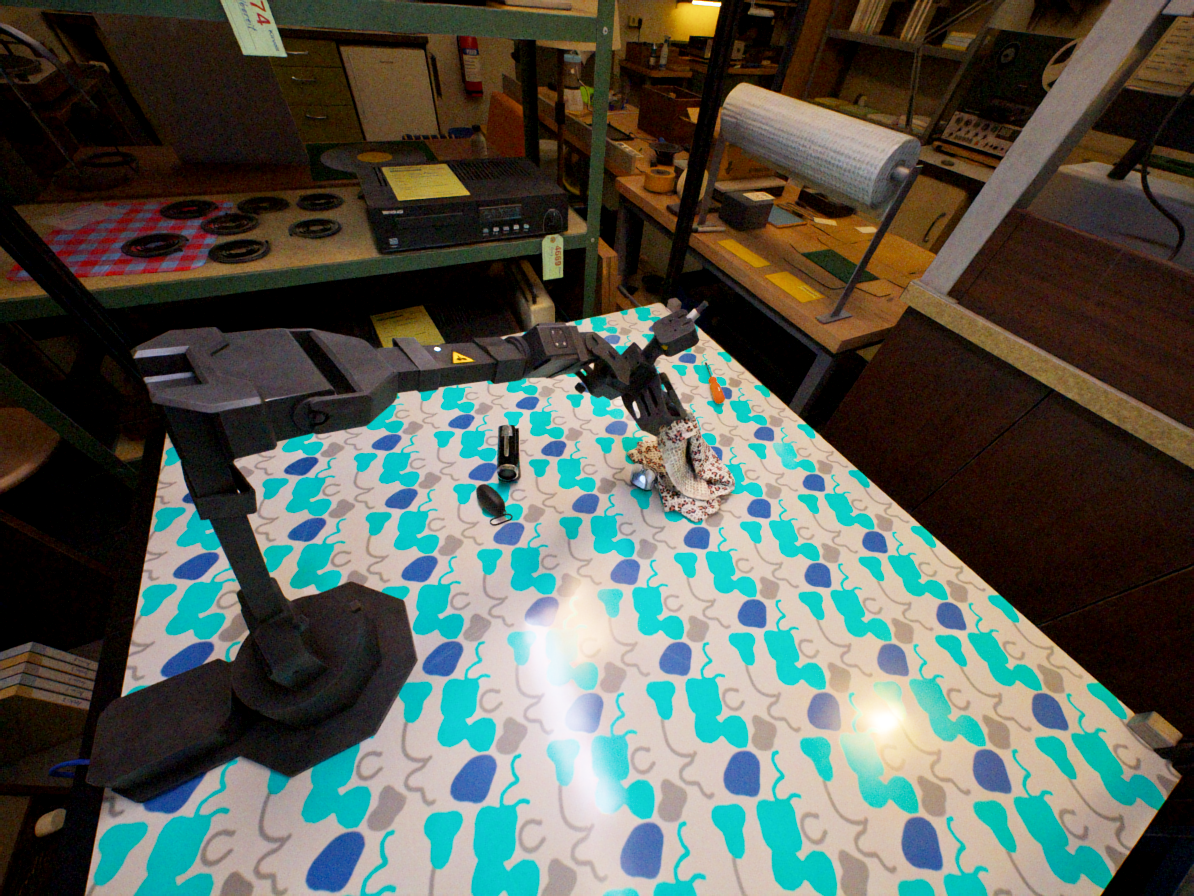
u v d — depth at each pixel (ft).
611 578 2.117
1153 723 1.797
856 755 1.707
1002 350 2.489
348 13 2.117
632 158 5.301
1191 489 2.087
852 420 3.608
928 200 7.209
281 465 2.410
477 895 1.374
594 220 3.429
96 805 1.454
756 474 2.645
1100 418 2.289
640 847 1.477
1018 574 2.844
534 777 1.579
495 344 1.384
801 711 1.794
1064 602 2.666
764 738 1.719
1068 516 2.525
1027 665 1.999
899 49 7.932
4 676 2.838
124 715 1.468
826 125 2.917
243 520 1.044
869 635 2.031
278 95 3.632
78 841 1.397
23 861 2.635
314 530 2.163
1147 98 2.230
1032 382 2.492
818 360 3.501
